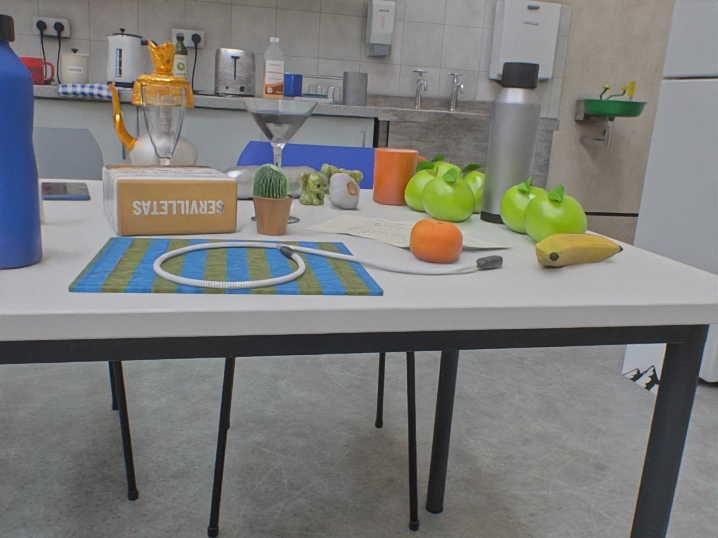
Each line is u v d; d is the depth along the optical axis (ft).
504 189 3.437
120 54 8.653
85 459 5.462
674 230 8.207
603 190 11.746
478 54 10.625
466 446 6.089
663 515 2.626
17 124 1.987
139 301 1.835
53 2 9.188
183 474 5.343
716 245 7.518
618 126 11.494
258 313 1.849
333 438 6.073
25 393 6.543
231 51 8.693
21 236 2.057
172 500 4.994
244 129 8.319
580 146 11.439
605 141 10.677
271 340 2.052
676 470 2.585
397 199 3.873
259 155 5.536
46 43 9.297
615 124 11.473
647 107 11.519
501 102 3.369
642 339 2.400
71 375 7.017
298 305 1.895
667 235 8.333
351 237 2.897
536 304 2.068
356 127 8.609
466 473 5.636
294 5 9.857
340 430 6.230
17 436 5.744
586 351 8.775
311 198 3.683
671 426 2.535
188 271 2.122
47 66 9.372
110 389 6.754
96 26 9.375
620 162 11.677
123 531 4.608
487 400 7.088
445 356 4.747
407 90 10.532
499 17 10.364
